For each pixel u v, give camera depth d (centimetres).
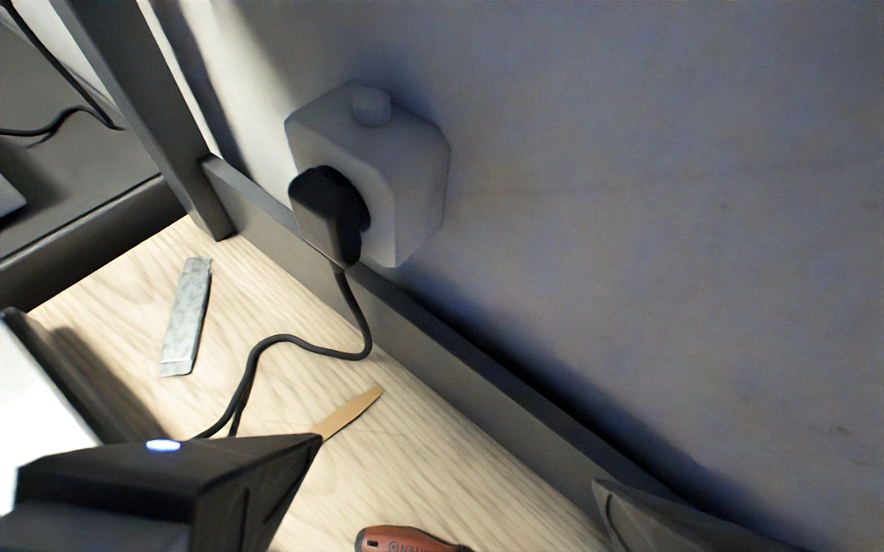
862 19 8.9
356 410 34.4
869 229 11.3
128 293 39.3
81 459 5.9
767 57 10.3
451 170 20.7
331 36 19.9
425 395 35.9
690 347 18.2
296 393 35.2
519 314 25.4
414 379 36.7
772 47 10.1
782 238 12.9
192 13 26.8
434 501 31.4
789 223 12.5
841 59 9.5
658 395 21.9
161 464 6.2
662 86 12.2
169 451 7.0
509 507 31.6
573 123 14.8
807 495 19.6
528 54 14.2
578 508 31.9
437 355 29.6
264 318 38.9
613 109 13.6
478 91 16.5
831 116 10.3
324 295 38.3
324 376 36.2
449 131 19.0
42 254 38.6
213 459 6.9
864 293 12.4
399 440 33.7
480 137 18.0
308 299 40.4
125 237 44.2
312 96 24.3
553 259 20.2
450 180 21.2
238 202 36.4
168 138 33.1
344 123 18.8
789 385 16.2
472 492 32.0
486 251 23.3
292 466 9.2
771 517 22.6
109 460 6.0
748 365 16.9
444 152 19.4
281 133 29.9
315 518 30.3
